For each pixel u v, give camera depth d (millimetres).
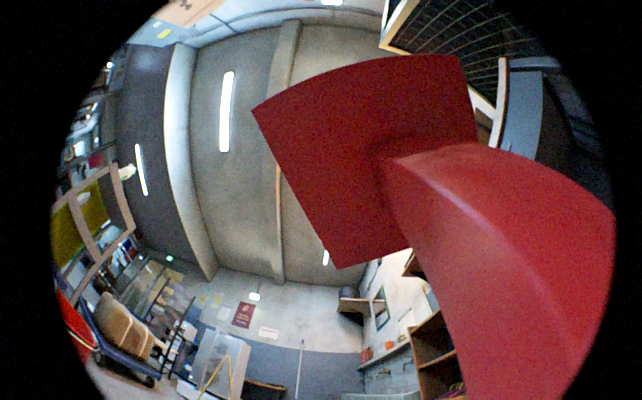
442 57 116
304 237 2609
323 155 245
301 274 3146
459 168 72
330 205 298
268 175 1861
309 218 315
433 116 191
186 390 478
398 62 142
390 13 172
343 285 3330
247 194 2169
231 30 542
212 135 1600
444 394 391
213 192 2122
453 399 279
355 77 167
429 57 123
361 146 235
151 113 966
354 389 1624
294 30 754
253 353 1864
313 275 3153
